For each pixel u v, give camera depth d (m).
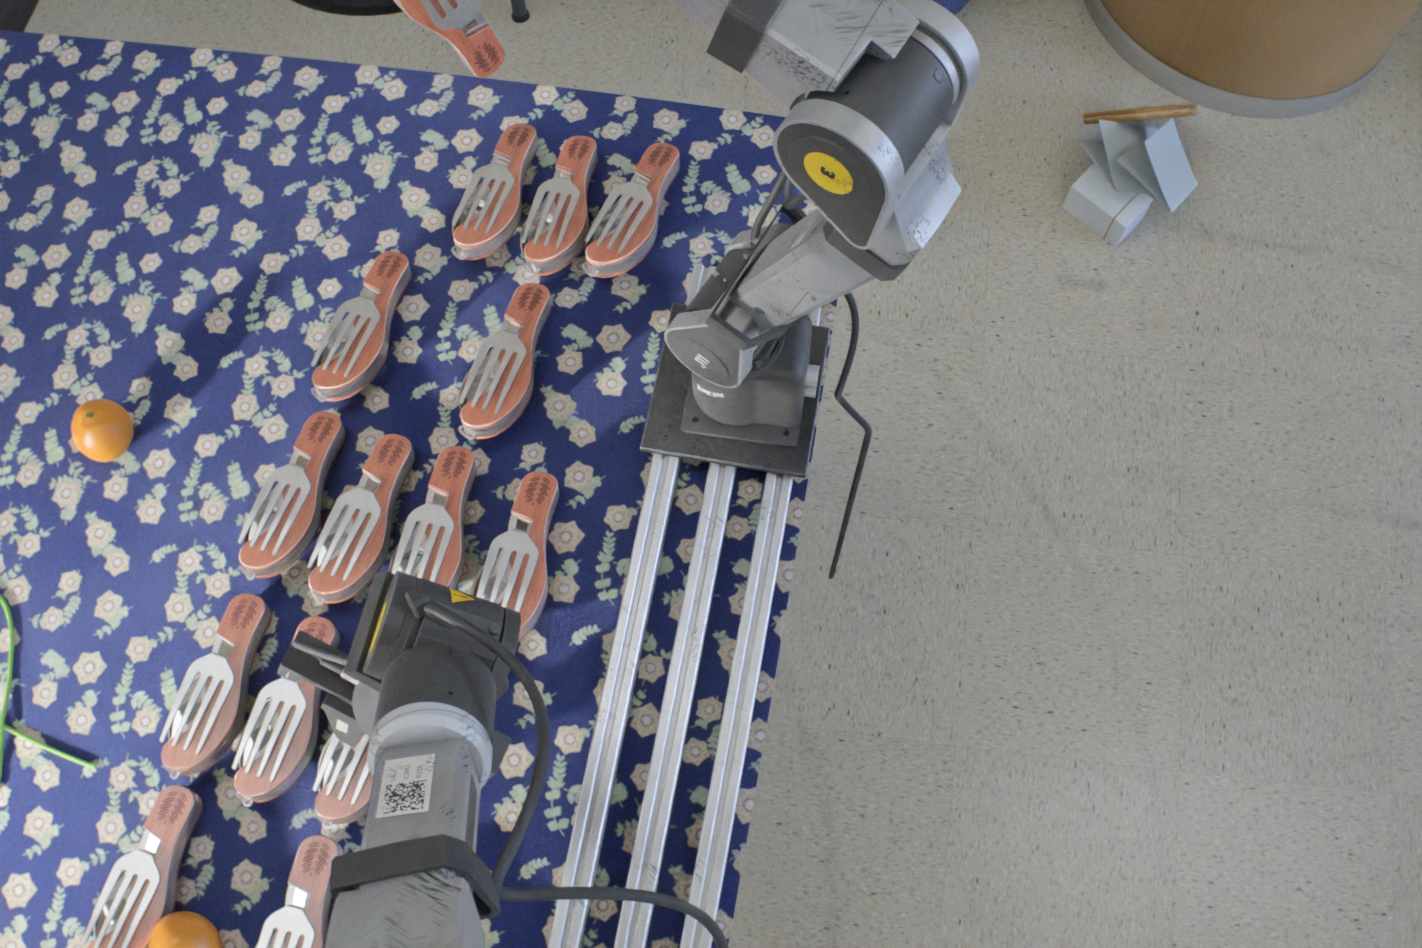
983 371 1.787
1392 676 1.606
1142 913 1.500
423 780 0.526
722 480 0.932
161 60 1.121
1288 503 1.703
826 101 0.533
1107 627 1.641
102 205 1.060
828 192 0.567
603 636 0.908
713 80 1.991
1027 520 1.700
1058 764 1.574
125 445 0.947
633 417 0.973
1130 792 1.558
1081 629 1.641
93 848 0.851
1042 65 1.998
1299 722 1.586
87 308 1.020
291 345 1.002
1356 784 1.553
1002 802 1.557
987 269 1.851
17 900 0.836
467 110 1.089
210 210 1.055
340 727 0.785
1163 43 1.907
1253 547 1.680
